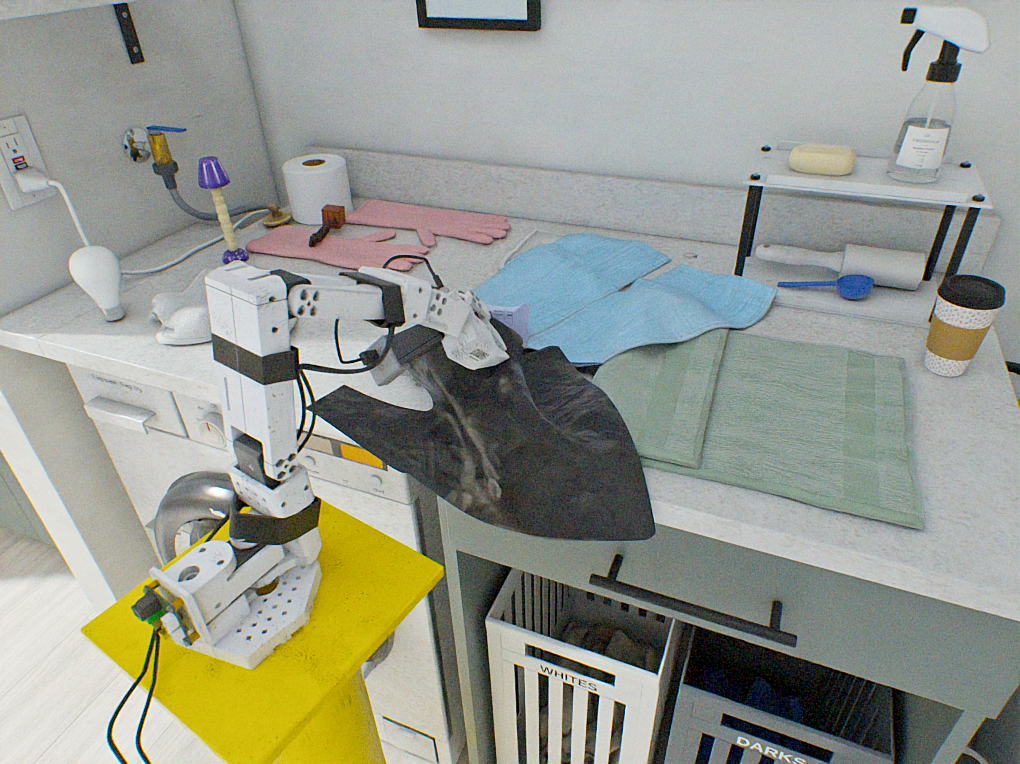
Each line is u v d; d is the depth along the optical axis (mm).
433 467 712
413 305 531
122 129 1106
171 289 1046
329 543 580
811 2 922
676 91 1047
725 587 688
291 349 449
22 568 1756
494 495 664
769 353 829
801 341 854
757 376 797
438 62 1170
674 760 996
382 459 724
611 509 631
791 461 670
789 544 612
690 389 767
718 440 703
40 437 1080
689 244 1131
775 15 946
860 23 913
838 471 658
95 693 1465
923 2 876
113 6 1052
